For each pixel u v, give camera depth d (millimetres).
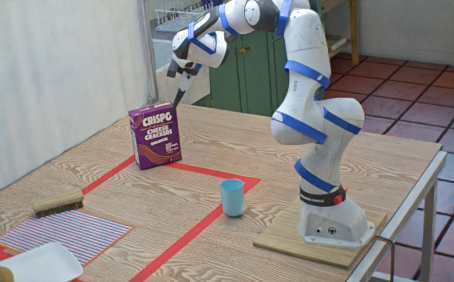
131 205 2263
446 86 5223
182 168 2476
